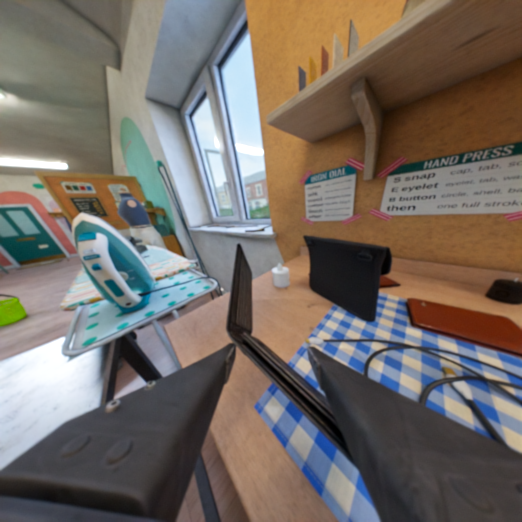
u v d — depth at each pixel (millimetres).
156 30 708
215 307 334
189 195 1414
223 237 1078
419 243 364
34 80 1412
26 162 2983
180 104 1171
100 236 296
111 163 3538
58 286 2328
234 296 115
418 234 359
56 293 2081
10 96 1551
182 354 228
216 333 262
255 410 156
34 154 2764
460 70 224
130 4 765
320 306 303
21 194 3727
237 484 115
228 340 245
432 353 186
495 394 149
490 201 273
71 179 1854
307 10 339
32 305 1811
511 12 154
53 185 1773
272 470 120
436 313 242
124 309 330
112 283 279
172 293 407
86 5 862
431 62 205
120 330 289
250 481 116
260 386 177
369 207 405
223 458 128
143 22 751
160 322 1285
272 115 300
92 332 290
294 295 348
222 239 1102
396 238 391
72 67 1332
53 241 4215
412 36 168
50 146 2554
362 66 200
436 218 329
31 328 1381
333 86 229
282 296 349
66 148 2670
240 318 118
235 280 130
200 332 267
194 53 812
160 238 1565
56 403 210
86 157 3099
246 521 428
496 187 264
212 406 58
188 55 819
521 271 281
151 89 1009
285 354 212
